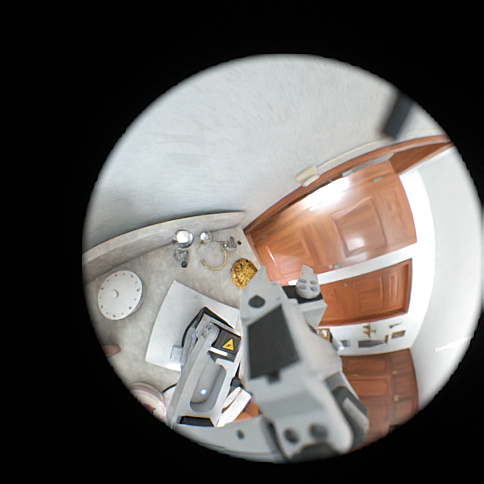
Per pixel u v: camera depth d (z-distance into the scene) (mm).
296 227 1157
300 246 1222
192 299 159
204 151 72
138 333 54
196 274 192
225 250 274
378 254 840
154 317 92
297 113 65
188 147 54
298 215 1136
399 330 1128
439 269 528
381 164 544
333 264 1109
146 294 92
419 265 767
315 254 1168
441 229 411
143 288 82
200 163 85
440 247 479
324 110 60
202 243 222
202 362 56
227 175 138
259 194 267
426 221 575
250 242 1518
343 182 798
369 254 888
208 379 56
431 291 692
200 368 51
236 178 158
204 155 78
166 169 56
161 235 111
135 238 65
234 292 259
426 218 564
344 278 1369
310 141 127
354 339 1688
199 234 211
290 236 1239
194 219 159
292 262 1349
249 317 53
